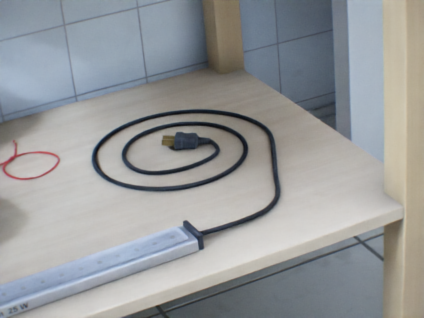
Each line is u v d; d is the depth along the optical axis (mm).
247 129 1207
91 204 1073
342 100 1312
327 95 1541
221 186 1084
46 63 1309
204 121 1238
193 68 1414
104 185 1109
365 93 1304
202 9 1381
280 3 1434
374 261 1300
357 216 1002
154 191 1087
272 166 1109
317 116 1539
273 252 957
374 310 1203
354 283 1259
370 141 1343
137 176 1122
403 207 1012
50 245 1003
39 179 1136
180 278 930
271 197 1053
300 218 1009
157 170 1131
